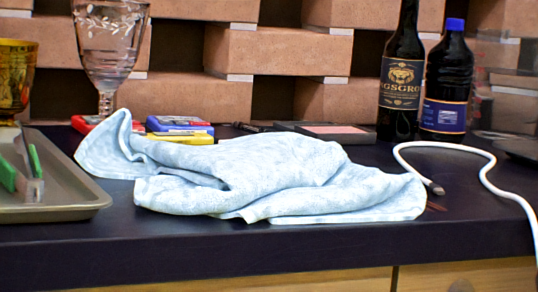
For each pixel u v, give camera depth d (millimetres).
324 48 1248
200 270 723
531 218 849
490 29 1390
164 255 707
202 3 1160
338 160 868
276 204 758
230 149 840
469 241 831
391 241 794
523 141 1169
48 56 1094
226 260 731
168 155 847
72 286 681
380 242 790
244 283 777
